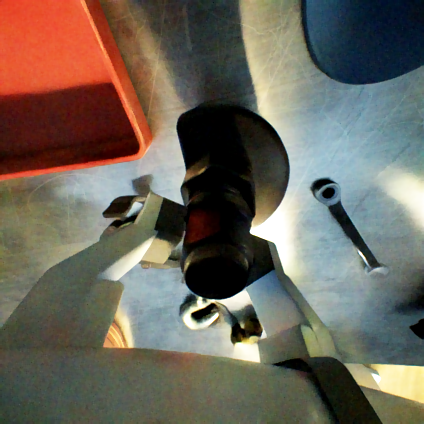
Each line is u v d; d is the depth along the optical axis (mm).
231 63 158
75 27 149
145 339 346
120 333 331
